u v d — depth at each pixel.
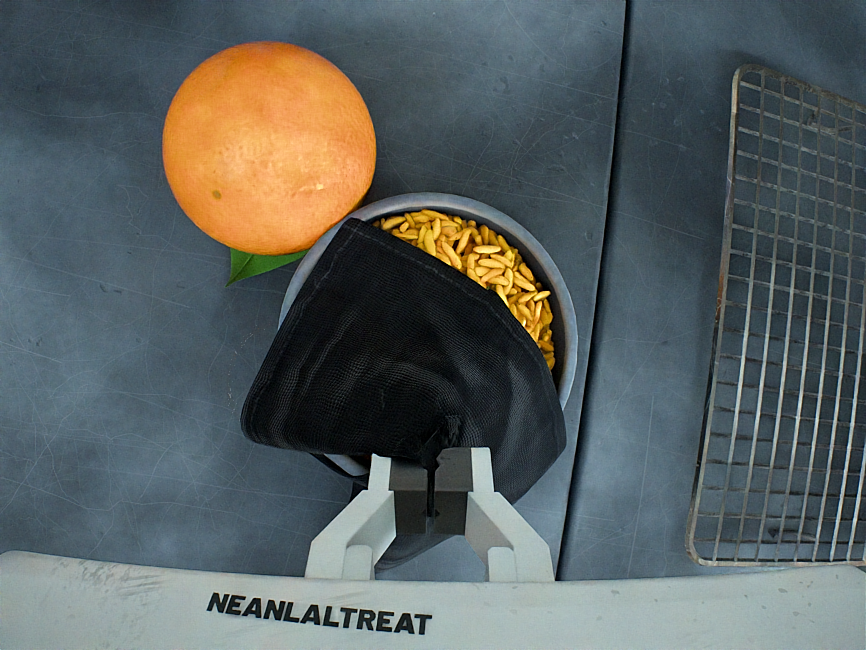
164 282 0.237
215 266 0.241
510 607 0.104
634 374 0.269
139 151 0.237
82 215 0.232
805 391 0.286
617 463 0.266
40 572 0.104
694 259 0.277
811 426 0.286
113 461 0.230
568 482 0.263
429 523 0.179
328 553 0.122
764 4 0.293
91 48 0.235
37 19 0.231
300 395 0.170
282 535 0.241
